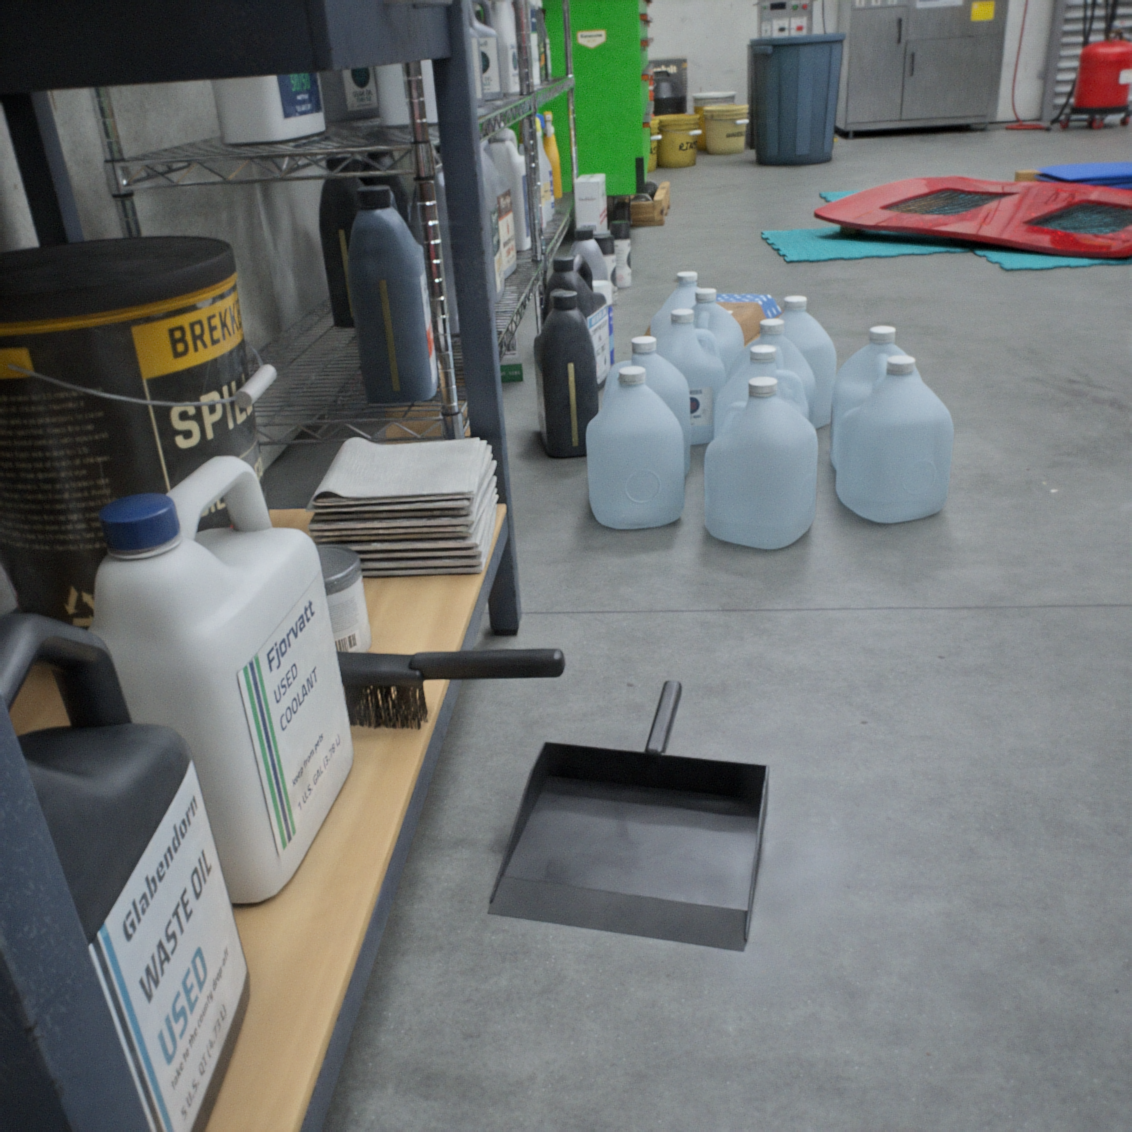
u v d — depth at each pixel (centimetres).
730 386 181.0
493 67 230.1
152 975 53.9
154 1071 53.7
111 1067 40.7
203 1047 59.7
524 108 235.5
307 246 238.3
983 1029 86.7
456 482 120.1
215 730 69.1
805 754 120.7
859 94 711.6
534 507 189.3
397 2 88.7
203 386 100.6
